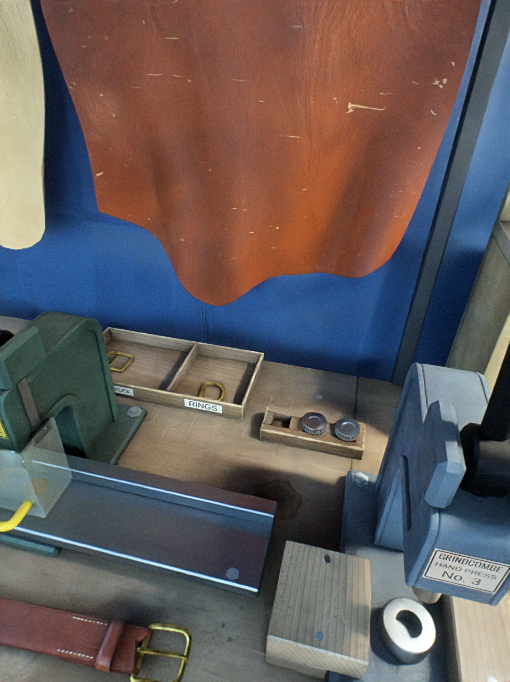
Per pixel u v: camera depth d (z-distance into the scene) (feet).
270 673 1.144
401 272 2.142
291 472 1.670
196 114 1.652
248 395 1.919
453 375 1.124
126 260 2.402
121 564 1.361
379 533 1.344
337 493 1.601
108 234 2.361
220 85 1.547
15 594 1.279
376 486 1.511
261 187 1.682
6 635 1.171
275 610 1.126
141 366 2.137
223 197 1.742
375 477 1.593
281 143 1.573
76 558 1.371
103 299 2.596
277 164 1.621
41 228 2.124
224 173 1.691
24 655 1.156
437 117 1.425
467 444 0.809
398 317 2.270
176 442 1.771
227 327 2.538
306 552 1.255
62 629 1.185
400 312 2.256
